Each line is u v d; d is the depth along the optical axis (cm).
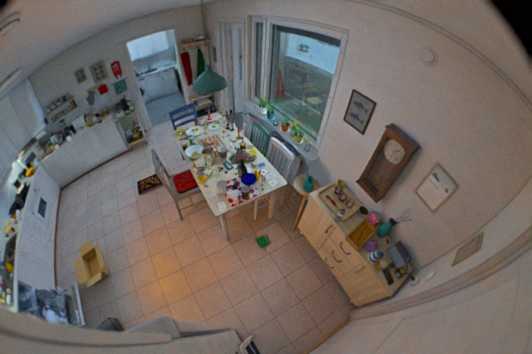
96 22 81.8
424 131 88.7
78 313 157.5
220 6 193.1
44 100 182.5
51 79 166.2
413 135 98.2
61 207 269.1
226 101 377.3
